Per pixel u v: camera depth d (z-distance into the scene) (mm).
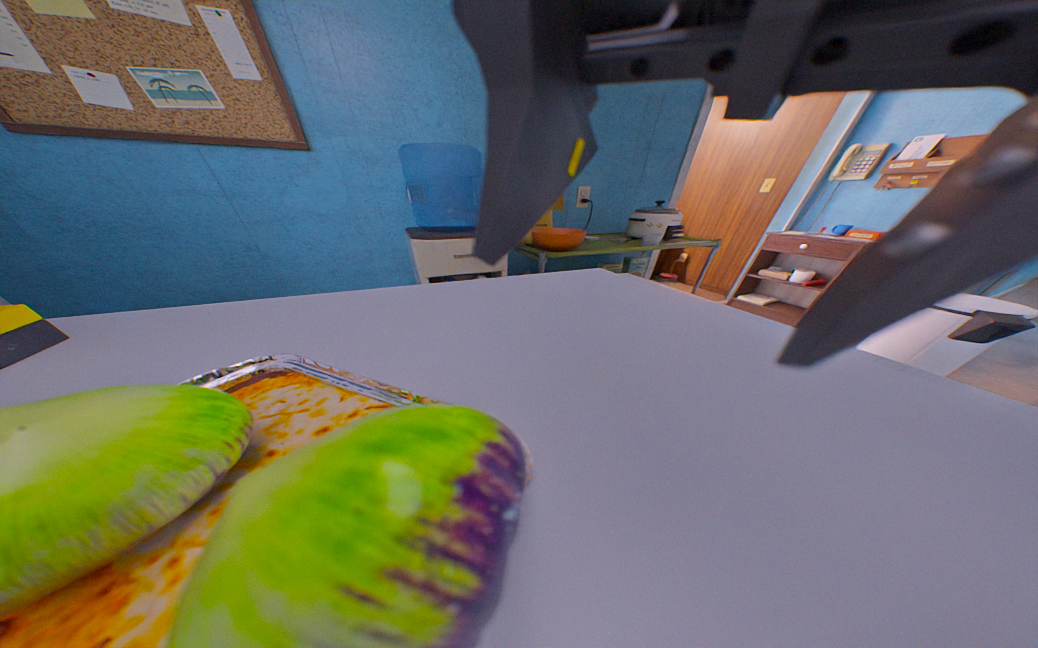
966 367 1560
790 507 140
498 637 98
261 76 717
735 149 2302
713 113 2378
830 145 1764
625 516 135
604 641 97
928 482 154
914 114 1525
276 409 167
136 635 81
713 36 63
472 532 52
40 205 708
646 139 1237
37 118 630
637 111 1149
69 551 76
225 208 844
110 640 80
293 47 714
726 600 108
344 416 162
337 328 320
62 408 88
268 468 64
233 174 808
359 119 841
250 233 902
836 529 131
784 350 54
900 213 1649
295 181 869
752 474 157
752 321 354
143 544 102
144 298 896
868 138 1684
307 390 184
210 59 672
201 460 102
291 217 918
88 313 866
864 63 55
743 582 113
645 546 124
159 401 101
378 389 179
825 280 1997
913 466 163
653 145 1268
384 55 783
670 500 143
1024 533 131
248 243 915
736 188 2366
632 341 300
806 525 133
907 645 97
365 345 285
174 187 778
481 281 503
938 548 125
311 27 706
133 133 689
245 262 942
